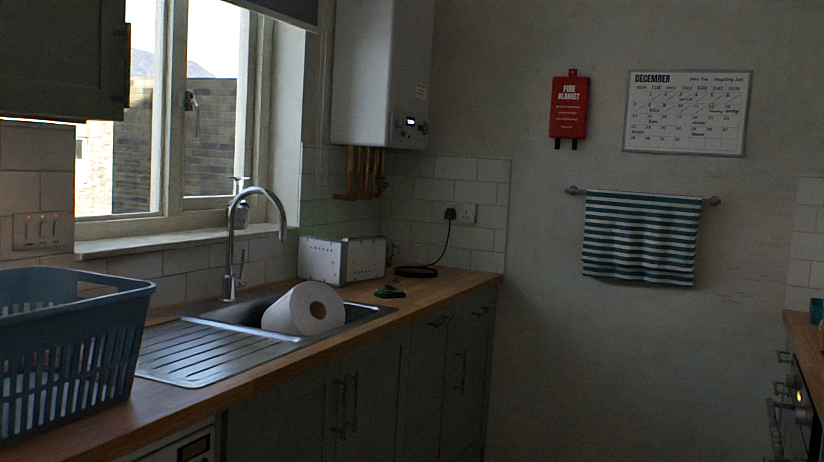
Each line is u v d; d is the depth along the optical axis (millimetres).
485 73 3037
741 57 2623
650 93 2755
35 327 1070
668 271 2747
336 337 1826
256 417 1512
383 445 2148
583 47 2859
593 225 2806
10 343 1035
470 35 3054
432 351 2449
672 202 2681
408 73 2811
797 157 2568
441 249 3166
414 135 2896
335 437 1845
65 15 1311
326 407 1786
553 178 2944
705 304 2730
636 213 2737
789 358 2427
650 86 2753
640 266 2759
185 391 1358
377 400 2078
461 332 2686
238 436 1460
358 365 1927
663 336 2803
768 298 2638
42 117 1361
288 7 2445
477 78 3053
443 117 3130
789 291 2599
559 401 2995
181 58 2223
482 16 3026
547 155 2948
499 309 3080
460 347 2692
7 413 1188
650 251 2719
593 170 2874
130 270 1919
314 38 2647
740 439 2709
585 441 2960
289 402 1641
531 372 3038
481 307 2884
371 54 2693
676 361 2788
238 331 1843
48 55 1287
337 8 2741
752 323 2666
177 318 1926
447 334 2553
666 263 2711
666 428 2821
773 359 2644
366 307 2220
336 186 2882
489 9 3011
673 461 2818
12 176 1576
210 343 1715
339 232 2941
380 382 2085
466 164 3090
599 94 2845
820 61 2518
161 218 2211
